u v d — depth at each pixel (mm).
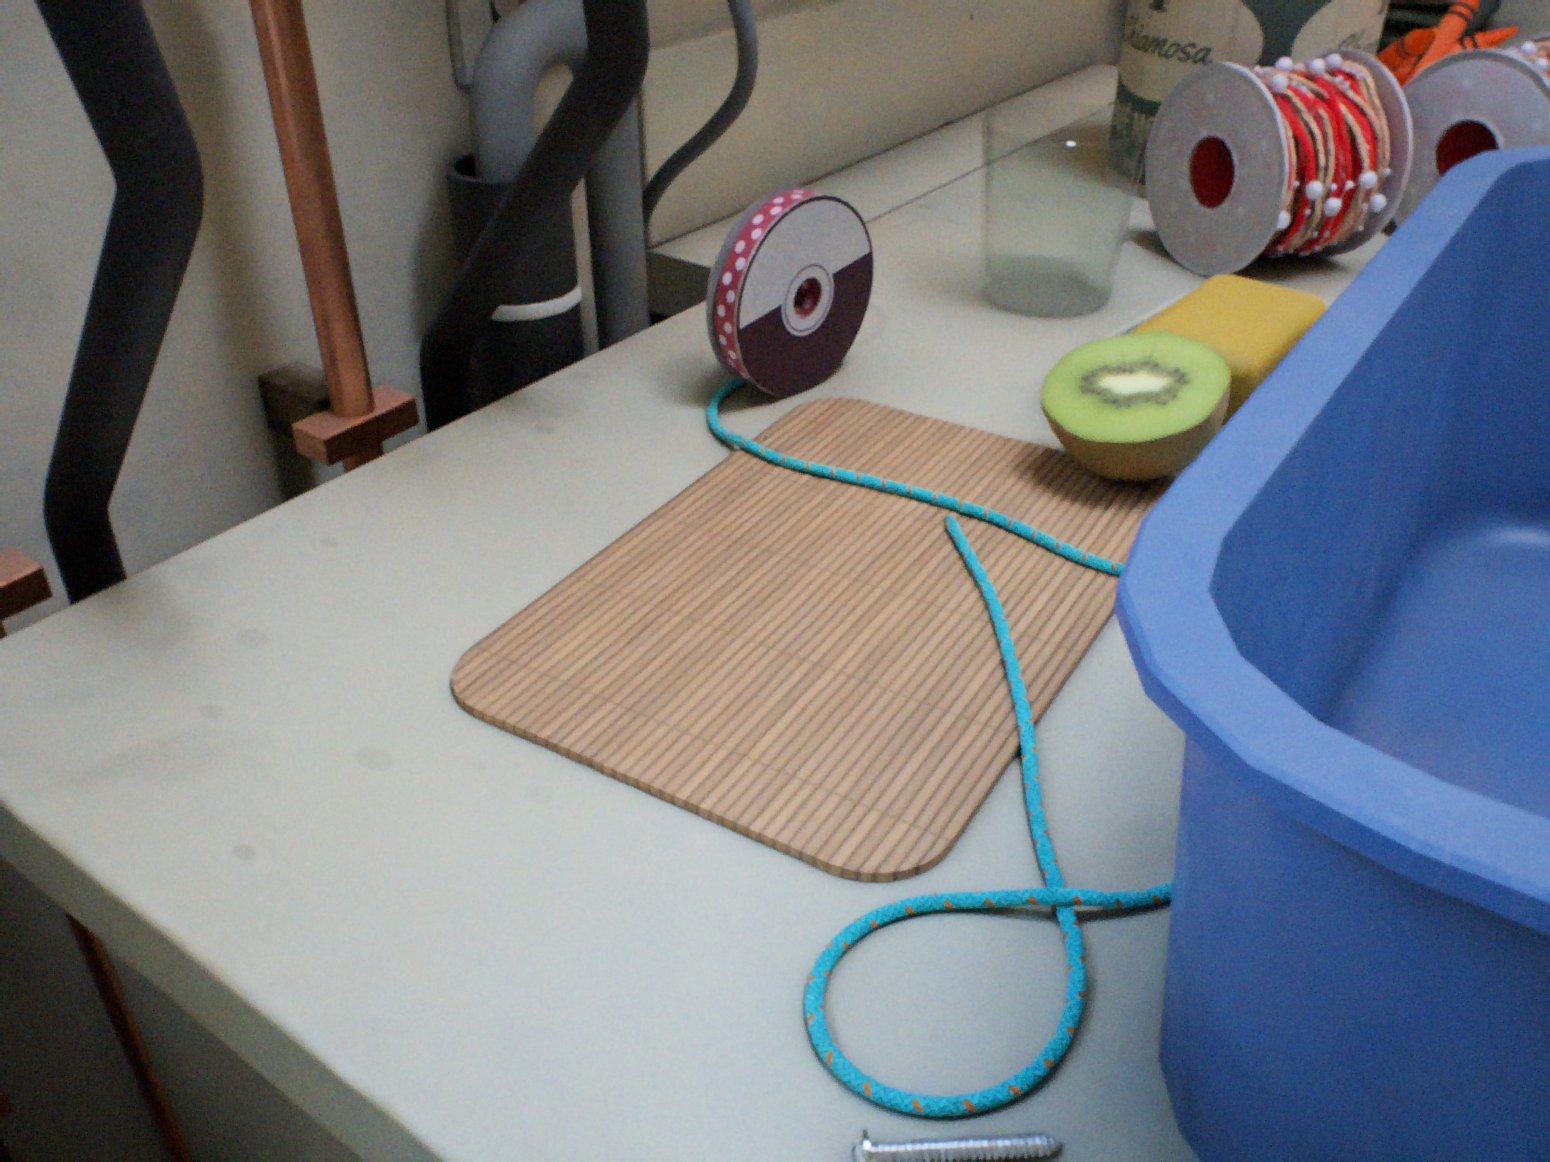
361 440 488
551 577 400
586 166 426
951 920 286
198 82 448
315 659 366
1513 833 144
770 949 279
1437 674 354
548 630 371
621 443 473
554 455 466
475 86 498
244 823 312
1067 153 782
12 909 498
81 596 425
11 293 422
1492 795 314
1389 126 579
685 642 366
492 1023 264
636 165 562
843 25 709
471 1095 250
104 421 359
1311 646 283
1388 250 300
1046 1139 237
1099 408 422
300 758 331
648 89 604
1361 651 350
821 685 350
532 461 462
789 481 443
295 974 274
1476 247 344
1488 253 362
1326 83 581
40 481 451
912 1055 257
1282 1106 199
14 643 373
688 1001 268
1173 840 306
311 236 448
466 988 271
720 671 355
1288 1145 203
